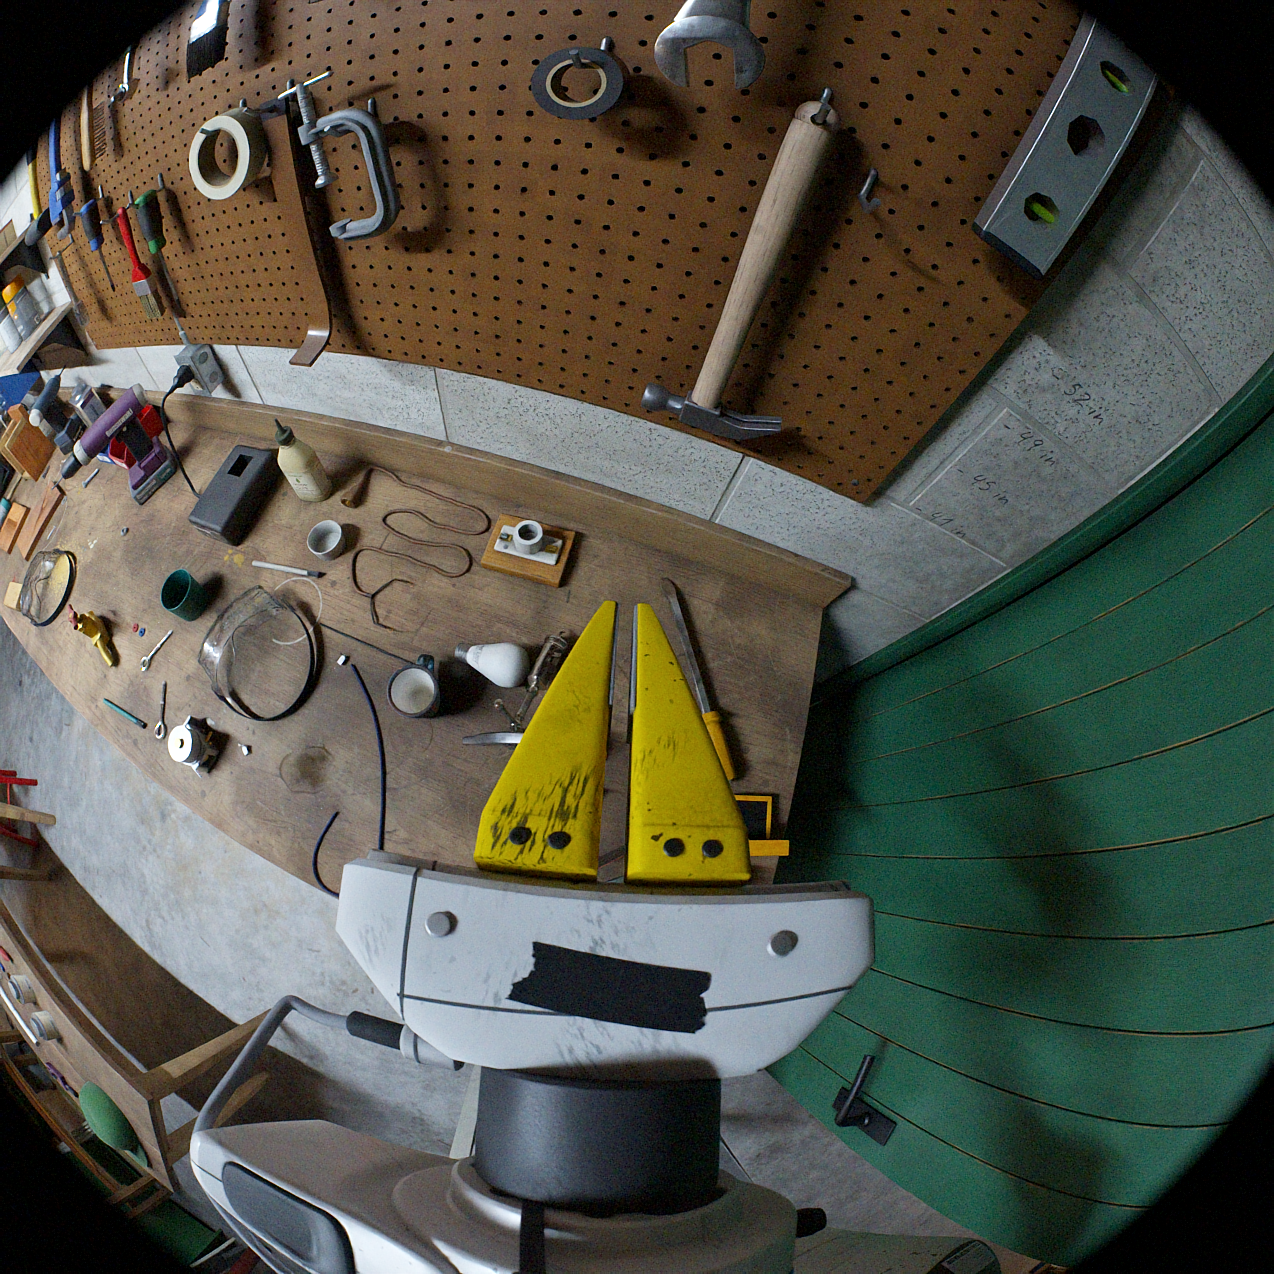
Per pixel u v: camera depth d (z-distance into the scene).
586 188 0.281
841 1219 0.866
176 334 0.455
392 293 0.406
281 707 0.586
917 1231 0.739
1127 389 0.255
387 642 0.646
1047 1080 0.204
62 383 0.585
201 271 0.346
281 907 1.163
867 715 0.954
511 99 0.203
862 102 0.165
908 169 0.191
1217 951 0.104
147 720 0.524
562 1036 0.074
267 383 0.605
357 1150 0.059
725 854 0.109
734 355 0.370
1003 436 0.390
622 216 0.301
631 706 0.144
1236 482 0.194
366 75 0.157
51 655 0.489
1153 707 0.306
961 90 0.107
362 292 0.406
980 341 0.294
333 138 0.217
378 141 0.207
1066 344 0.263
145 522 0.626
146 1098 0.243
